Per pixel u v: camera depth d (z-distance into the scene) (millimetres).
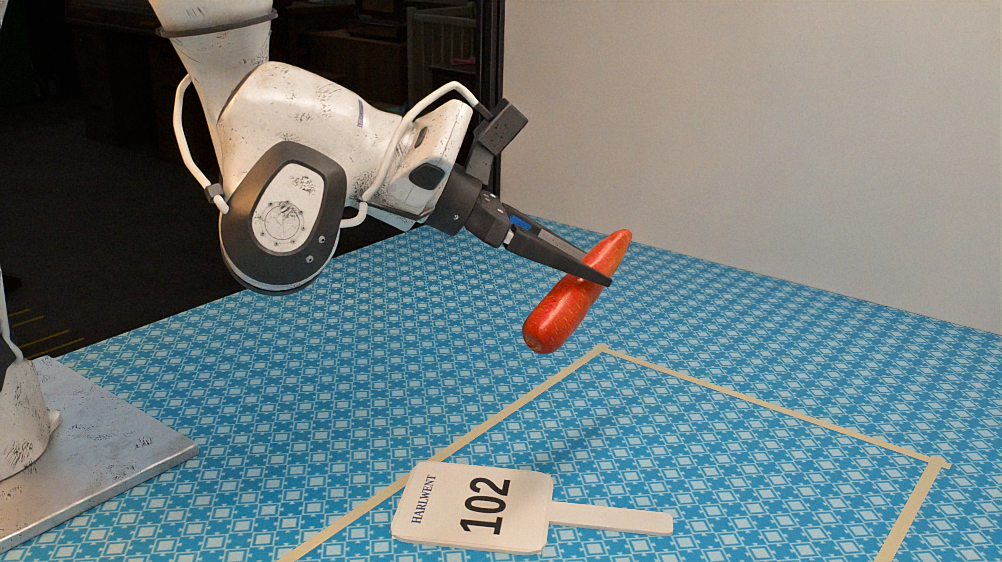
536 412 1050
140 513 855
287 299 1342
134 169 5050
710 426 1030
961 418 1061
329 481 911
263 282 692
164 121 5119
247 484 903
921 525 867
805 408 1074
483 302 1350
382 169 703
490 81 1673
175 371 1122
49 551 801
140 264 3687
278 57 5320
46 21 6628
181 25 706
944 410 1078
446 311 1315
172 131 5098
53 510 833
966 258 1282
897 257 1342
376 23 5109
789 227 1433
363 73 5195
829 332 1279
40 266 3640
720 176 1482
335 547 816
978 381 1150
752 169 1444
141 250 3841
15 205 4382
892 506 895
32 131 5856
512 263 1507
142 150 5458
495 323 1280
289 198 677
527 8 1622
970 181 1250
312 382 1104
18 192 4585
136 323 3157
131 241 3943
